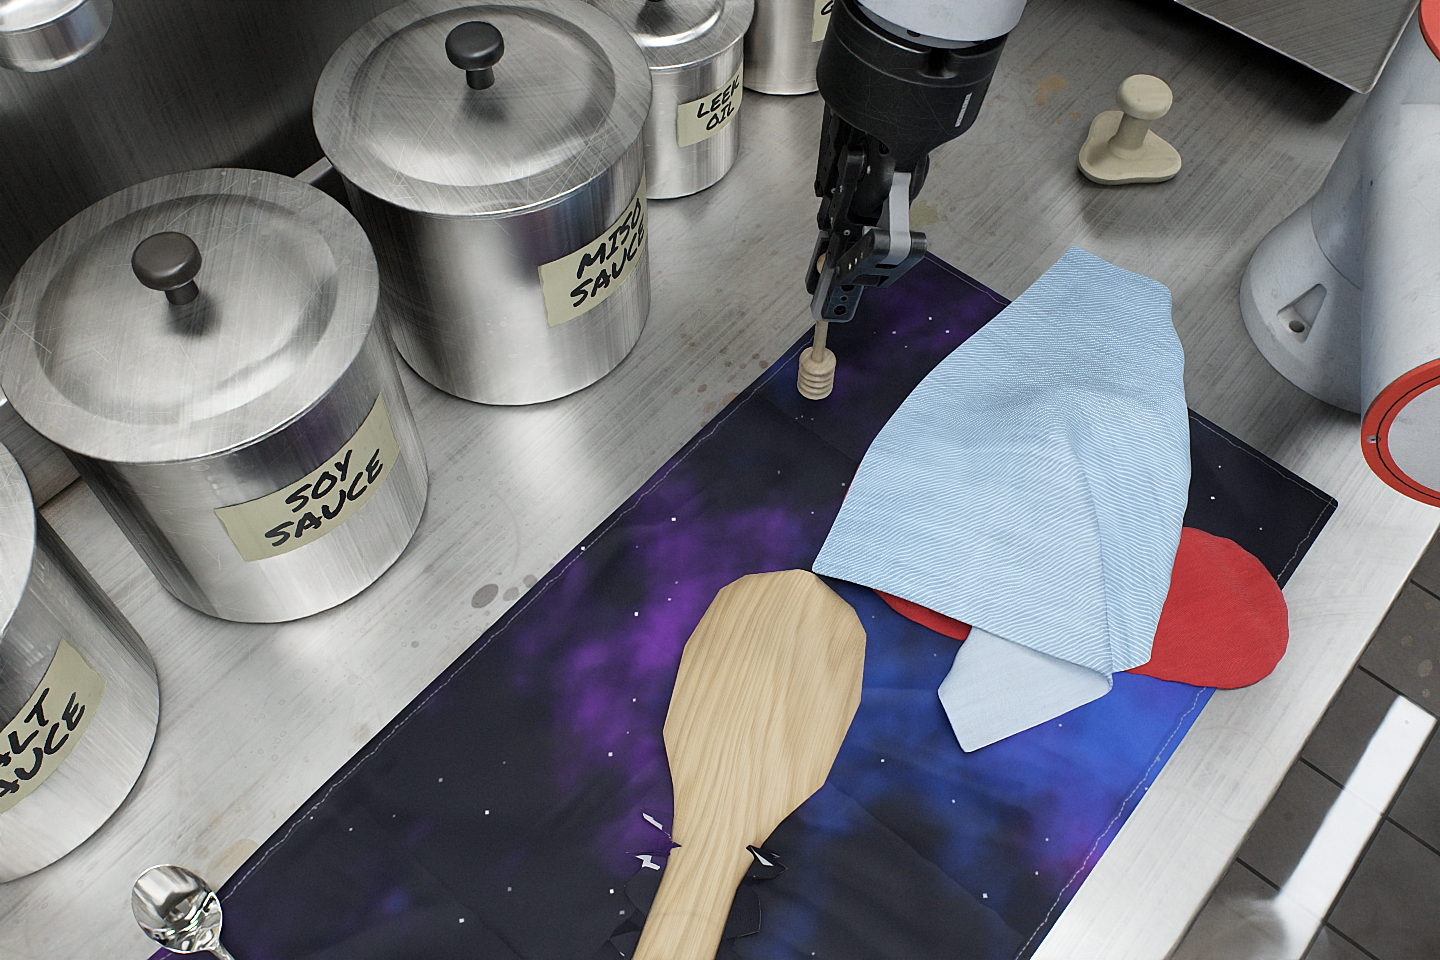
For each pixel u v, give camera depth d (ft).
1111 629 2.180
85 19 1.431
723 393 2.466
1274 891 4.579
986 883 1.975
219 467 1.801
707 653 2.149
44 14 1.512
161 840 1.996
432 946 1.914
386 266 2.207
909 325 2.556
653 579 2.247
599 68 2.144
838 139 2.008
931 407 2.434
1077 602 2.161
